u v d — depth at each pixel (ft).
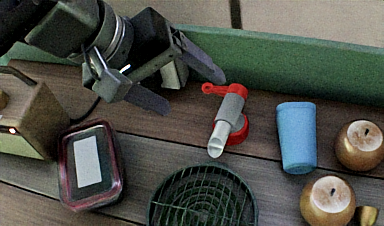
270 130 1.980
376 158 1.604
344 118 1.954
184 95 2.200
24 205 1.920
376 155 1.597
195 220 1.710
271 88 2.099
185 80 2.127
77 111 2.250
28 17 0.800
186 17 2.990
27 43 1.042
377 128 1.646
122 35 1.189
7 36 0.712
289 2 2.570
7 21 0.710
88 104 2.270
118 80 1.031
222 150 1.770
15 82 1.875
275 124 1.997
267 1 2.628
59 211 1.874
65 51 1.105
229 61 2.009
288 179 1.804
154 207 1.797
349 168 1.693
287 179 1.805
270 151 1.908
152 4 2.945
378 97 1.885
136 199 1.859
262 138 1.959
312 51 1.763
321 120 1.969
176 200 1.782
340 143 1.677
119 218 1.834
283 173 1.827
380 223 1.600
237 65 2.018
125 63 1.266
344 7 2.446
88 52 1.123
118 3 3.029
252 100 2.110
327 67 1.823
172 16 3.015
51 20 0.994
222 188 1.785
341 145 1.670
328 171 1.795
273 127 1.988
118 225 1.789
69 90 2.364
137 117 2.156
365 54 1.668
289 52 1.818
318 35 2.732
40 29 1.006
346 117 1.956
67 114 2.131
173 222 1.652
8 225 1.861
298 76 1.946
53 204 1.902
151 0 2.907
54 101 1.983
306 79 1.947
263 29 2.881
